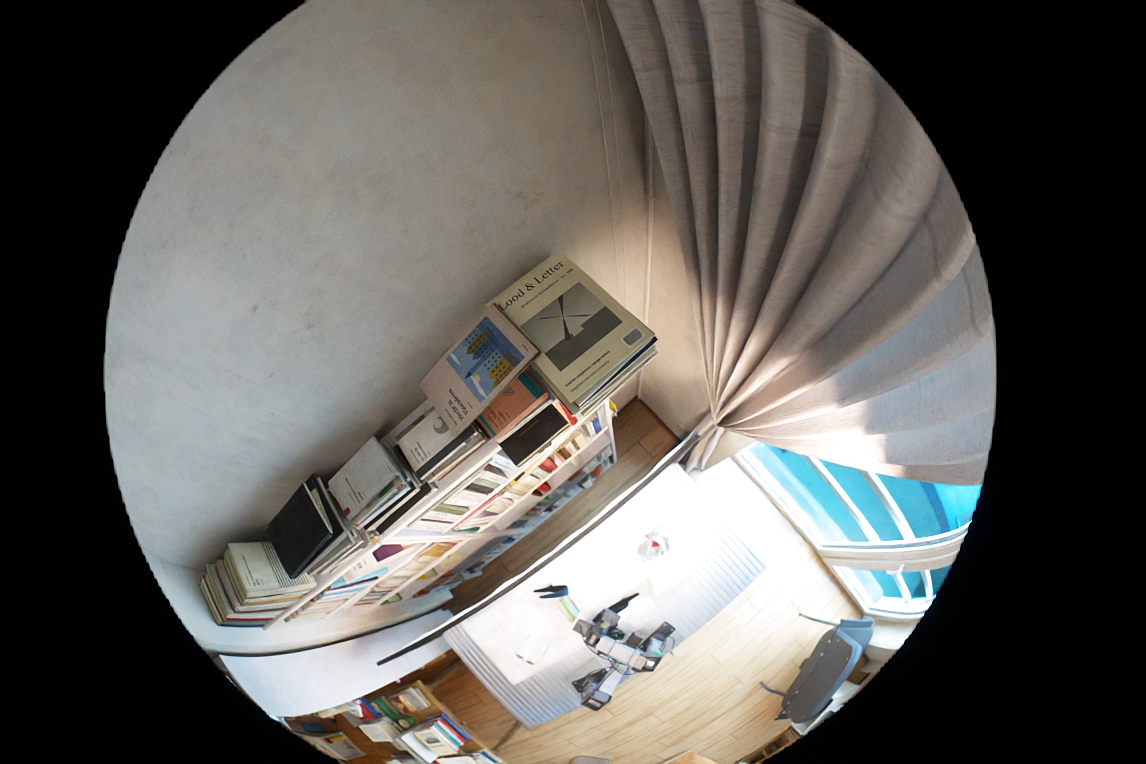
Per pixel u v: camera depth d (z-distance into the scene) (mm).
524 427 849
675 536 1621
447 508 1019
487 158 581
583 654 1470
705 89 417
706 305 877
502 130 552
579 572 1640
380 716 1344
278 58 215
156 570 378
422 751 1085
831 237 466
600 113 641
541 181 700
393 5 257
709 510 1634
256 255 417
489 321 800
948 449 349
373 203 507
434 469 771
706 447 1712
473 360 792
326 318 597
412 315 745
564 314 784
